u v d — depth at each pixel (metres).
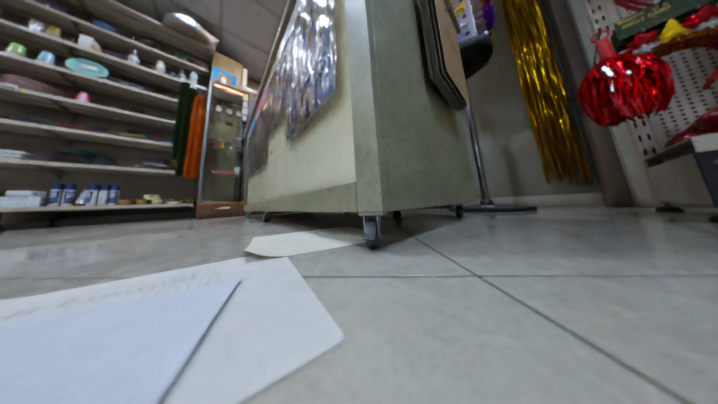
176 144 1.737
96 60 1.582
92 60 1.602
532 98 1.009
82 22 1.490
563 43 0.877
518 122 1.091
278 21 1.976
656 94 0.377
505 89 1.153
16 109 1.397
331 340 0.081
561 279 0.130
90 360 0.076
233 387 0.062
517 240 0.252
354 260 0.197
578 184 0.893
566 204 0.915
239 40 2.174
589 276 0.133
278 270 0.175
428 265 0.171
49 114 1.494
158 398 0.056
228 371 0.068
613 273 0.136
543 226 0.356
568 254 0.183
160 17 1.878
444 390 0.058
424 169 0.326
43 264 0.244
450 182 0.428
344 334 0.085
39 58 1.341
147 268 0.203
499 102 1.174
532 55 1.060
